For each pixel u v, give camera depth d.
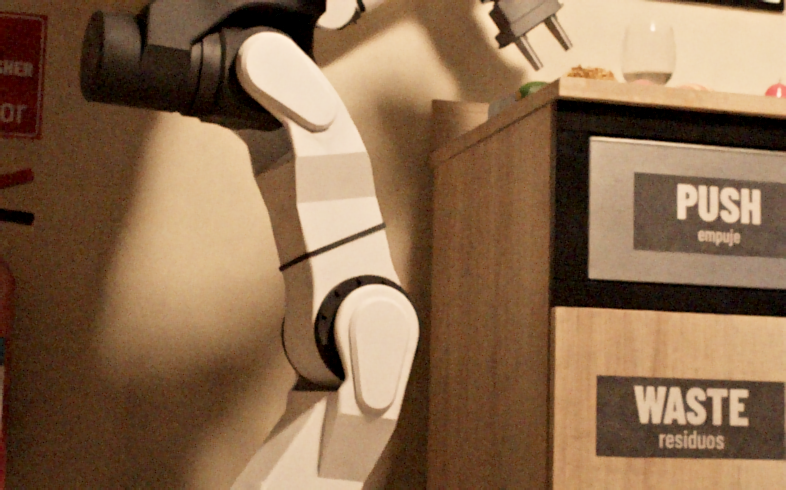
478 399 1.915
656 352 1.683
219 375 2.119
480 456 1.892
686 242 1.716
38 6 2.110
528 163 1.773
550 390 1.658
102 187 2.105
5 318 1.922
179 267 2.122
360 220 1.706
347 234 1.697
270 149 1.792
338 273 1.687
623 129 1.705
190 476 2.091
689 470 1.678
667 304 1.694
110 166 2.111
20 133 2.082
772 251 1.745
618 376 1.667
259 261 2.154
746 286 1.731
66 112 2.103
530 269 1.743
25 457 2.033
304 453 1.645
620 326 1.675
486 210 1.928
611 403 1.661
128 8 2.145
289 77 1.646
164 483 2.080
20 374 2.044
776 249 1.747
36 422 2.043
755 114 1.745
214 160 2.154
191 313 2.119
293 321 1.728
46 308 2.064
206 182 2.147
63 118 2.101
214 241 2.140
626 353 1.673
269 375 2.139
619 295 1.679
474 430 1.924
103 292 2.088
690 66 2.383
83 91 1.645
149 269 2.110
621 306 1.679
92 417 2.064
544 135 1.722
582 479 1.641
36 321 2.059
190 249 2.129
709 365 1.700
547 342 1.672
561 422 1.642
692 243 1.718
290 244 1.717
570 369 1.653
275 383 2.140
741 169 1.747
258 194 2.165
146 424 2.083
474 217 1.980
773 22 2.435
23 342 2.051
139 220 2.114
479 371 1.918
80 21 2.124
